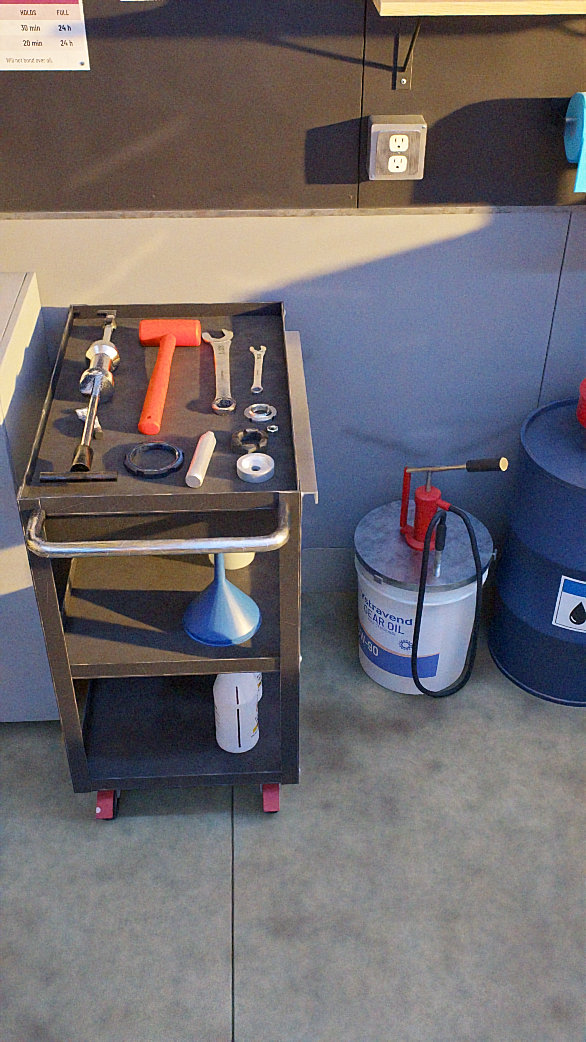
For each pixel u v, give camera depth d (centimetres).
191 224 206.9
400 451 243.0
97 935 192.3
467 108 196.1
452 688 238.8
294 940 191.8
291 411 179.9
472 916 195.9
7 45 185.1
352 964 188.2
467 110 196.4
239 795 217.6
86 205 203.5
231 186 202.7
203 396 189.6
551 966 188.2
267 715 217.7
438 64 191.1
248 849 207.2
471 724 233.6
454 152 201.0
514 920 195.3
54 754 226.0
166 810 214.5
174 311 214.3
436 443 242.2
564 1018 180.7
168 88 191.1
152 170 200.0
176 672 184.0
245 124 195.7
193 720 216.5
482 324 223.9
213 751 209.9
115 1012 180.9
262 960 188.6
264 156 199.5
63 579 232.2
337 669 246.9
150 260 211.0
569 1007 182.3
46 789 218.5
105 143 196.4
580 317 224.2
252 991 184.0
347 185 203.8
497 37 188.8
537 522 216.7
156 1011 181.1
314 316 220.6
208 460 170.2
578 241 213.6
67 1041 177.0
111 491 165.8
